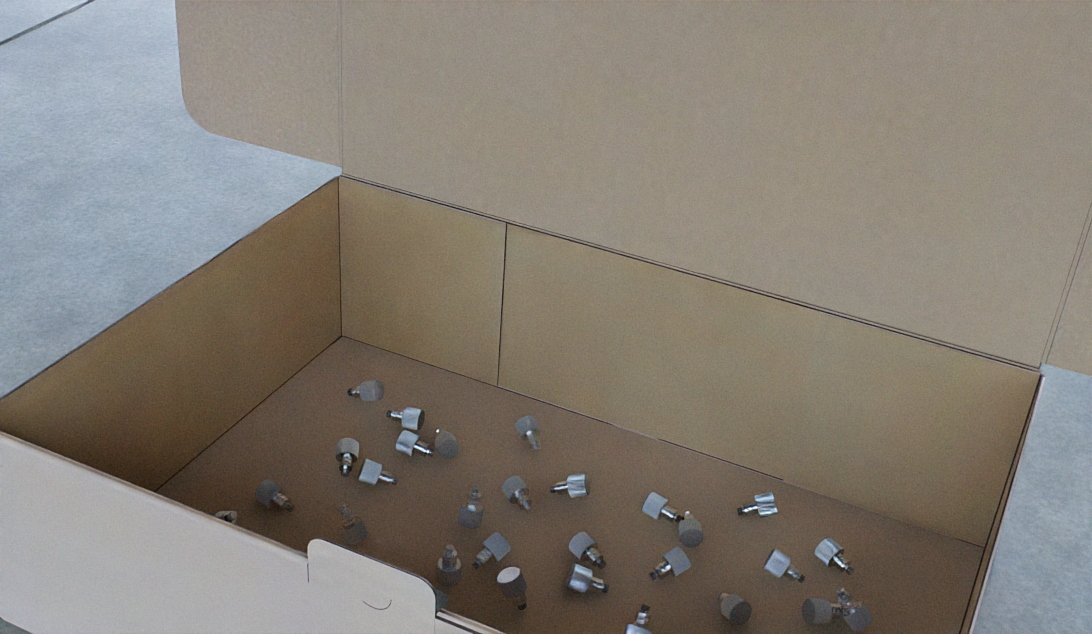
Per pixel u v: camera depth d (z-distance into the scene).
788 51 0.538
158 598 0.474
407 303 0.689
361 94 0.642
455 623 0.409
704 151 0.575
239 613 0.457
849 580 0.580
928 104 0.522
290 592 0.438
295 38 0.643
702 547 0.593
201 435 0.624
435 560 0.575
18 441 0.471
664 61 0.564
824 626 0.555
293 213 0.642
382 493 0.611
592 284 0.633
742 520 0.610
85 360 0.532
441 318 0.683
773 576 0.579
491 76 0.605
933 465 0.594
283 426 0.650
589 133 0.596
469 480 0.623
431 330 0.690
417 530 0.591
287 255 0.648
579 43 0.578
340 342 0.717
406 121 0.637
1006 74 0.504
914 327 0.568
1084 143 0.503
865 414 0.598
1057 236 0.523
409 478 0.622
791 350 0.601
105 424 0.555
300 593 0.436
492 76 0.605
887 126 0.534
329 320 0.705
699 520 0.608
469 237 0.651
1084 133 0.501
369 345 0.716
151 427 0.586
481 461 0.636
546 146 0.609
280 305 0.655
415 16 0.608
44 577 0.502
